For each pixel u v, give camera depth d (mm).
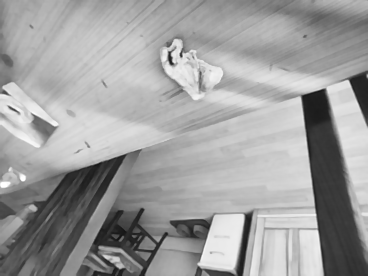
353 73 208
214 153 1440
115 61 305
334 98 949
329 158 251
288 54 219
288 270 1205
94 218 487
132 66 300
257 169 1385
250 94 261
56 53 338
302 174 1276
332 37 197
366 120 269
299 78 229
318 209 222
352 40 193
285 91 243
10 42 362
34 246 610
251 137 1246
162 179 1876
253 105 268
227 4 211
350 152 1078
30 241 646
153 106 332
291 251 1273
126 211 2622
